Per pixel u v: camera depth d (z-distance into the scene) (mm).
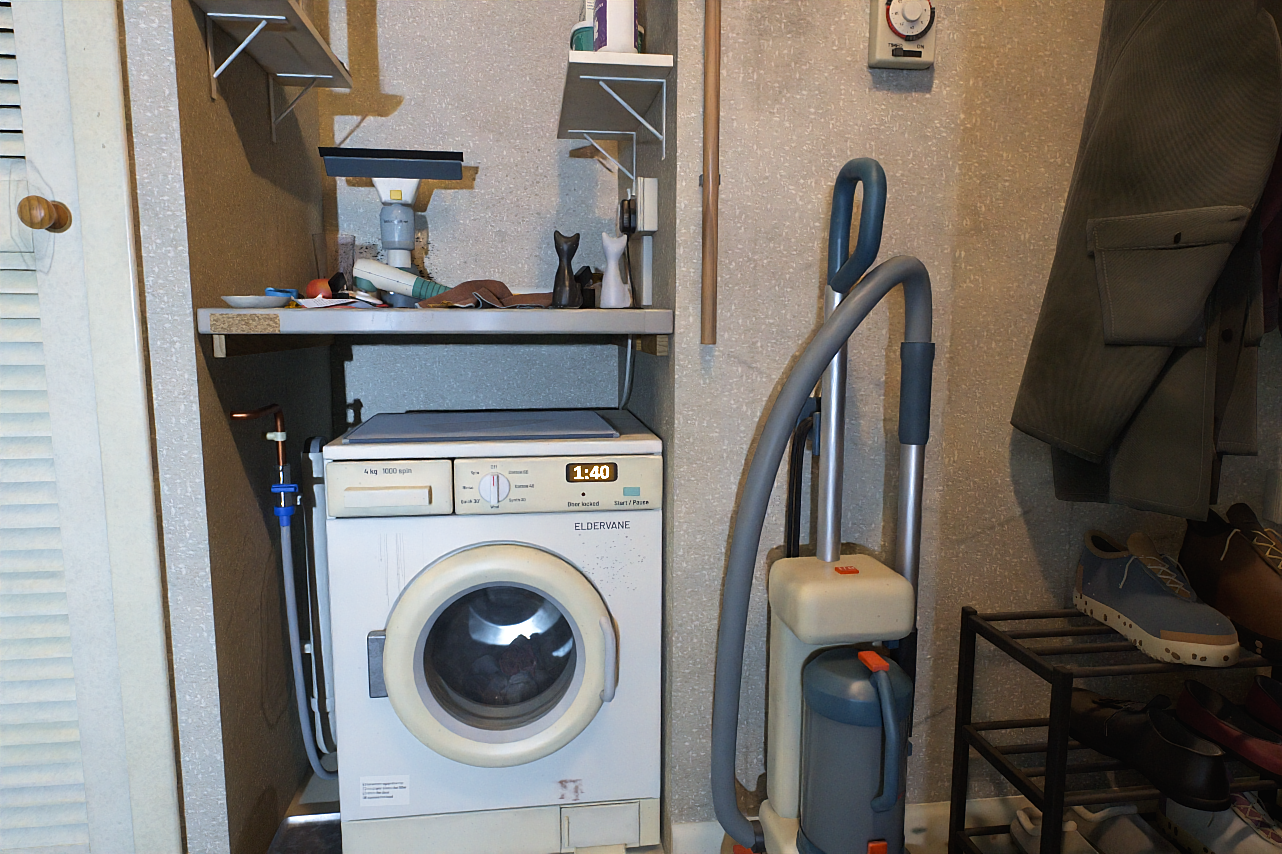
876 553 1253
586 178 1849
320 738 1552
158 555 1094
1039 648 1110
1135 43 1060
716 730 1084
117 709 1124
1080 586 1248
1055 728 1035
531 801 1295
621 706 1294
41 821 1133
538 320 1142
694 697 1244
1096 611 1214
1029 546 1286
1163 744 1082
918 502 1078
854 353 1206
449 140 1800
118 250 1032
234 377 1228
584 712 1243
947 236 1201
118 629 1092
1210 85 972
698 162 1139
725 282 1166
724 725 1075
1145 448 1036
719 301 1169
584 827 1311
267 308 1095
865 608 999
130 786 1122
